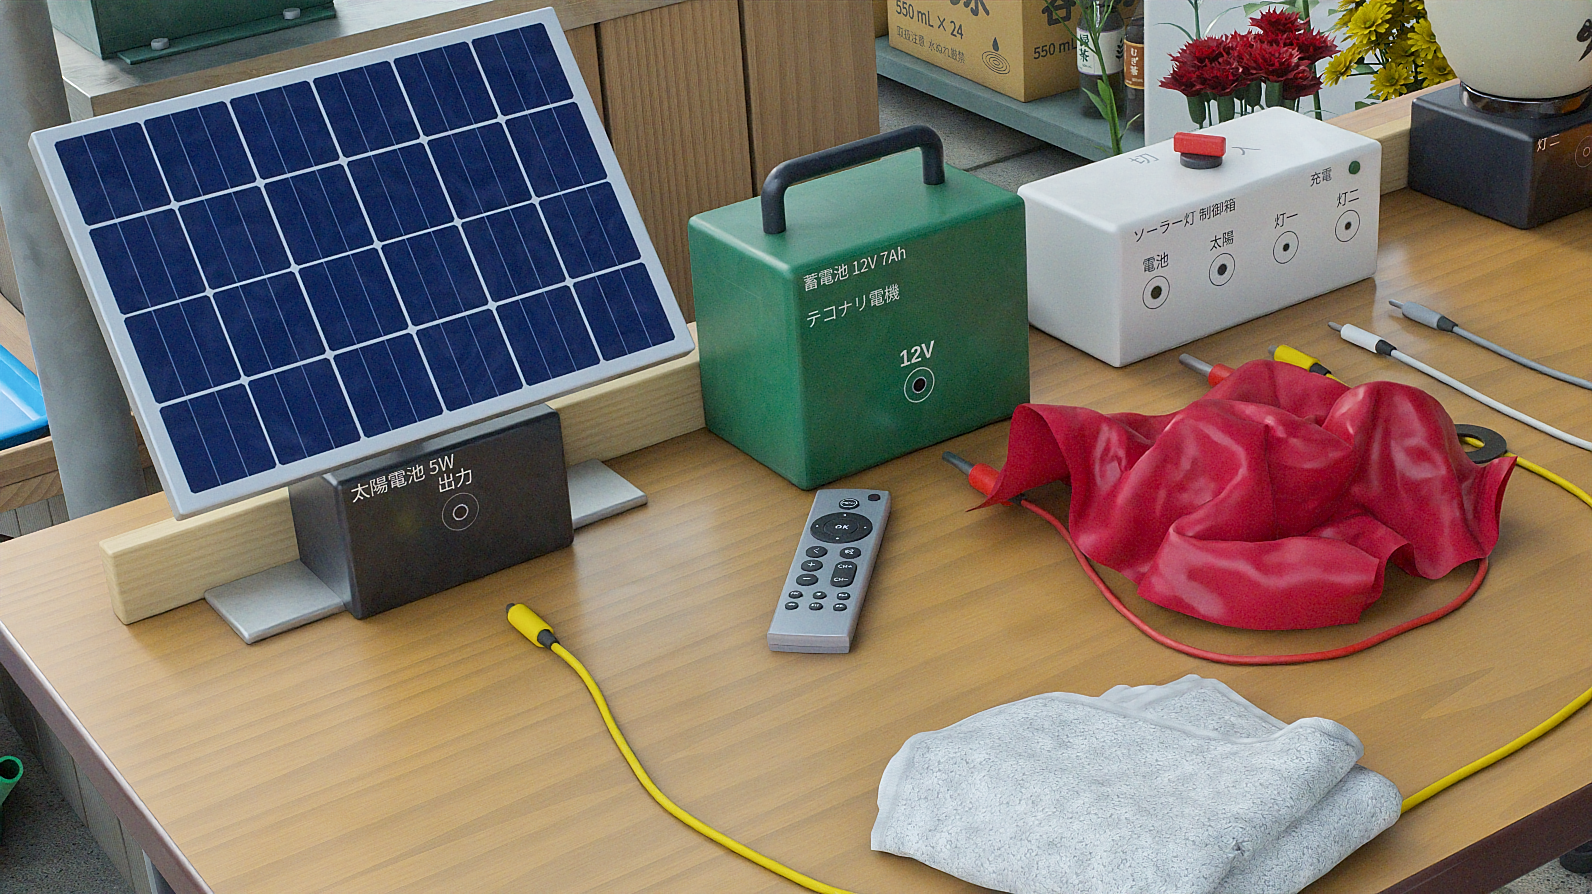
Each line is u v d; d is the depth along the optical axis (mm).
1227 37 2298
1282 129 1486
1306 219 1445
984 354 1331
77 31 1632
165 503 1336
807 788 1063
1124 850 947
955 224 1290
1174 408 1359
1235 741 1017
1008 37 3651
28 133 1429
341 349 1182
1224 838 953
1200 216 1398
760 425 1313
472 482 1218
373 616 1216
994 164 3733
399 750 1109
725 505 1294
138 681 1176
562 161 1256
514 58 1261
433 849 1042
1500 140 1534
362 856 1040
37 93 1423
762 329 1279
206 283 1165
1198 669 1126
